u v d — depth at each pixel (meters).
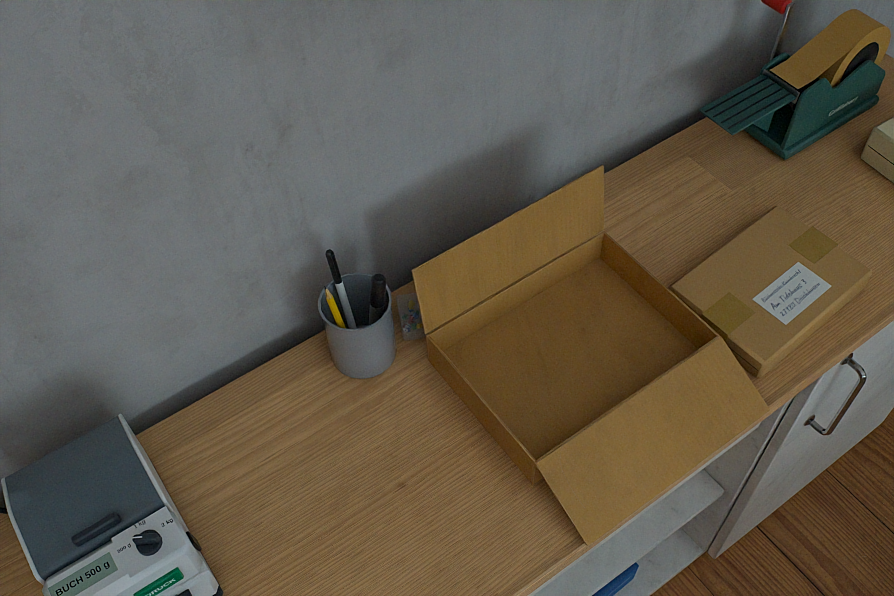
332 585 0.879
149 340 0.941
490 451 0.966
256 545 0.906
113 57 0.699
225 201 0.875
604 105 1.163
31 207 0.745
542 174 1.184
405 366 1.038
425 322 0.990
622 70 1.134
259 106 0.821
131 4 0.678
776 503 1.615
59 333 0.858
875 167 1.212
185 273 0.908
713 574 1.678
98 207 0.787
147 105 0.748
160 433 0.990
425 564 0.890
